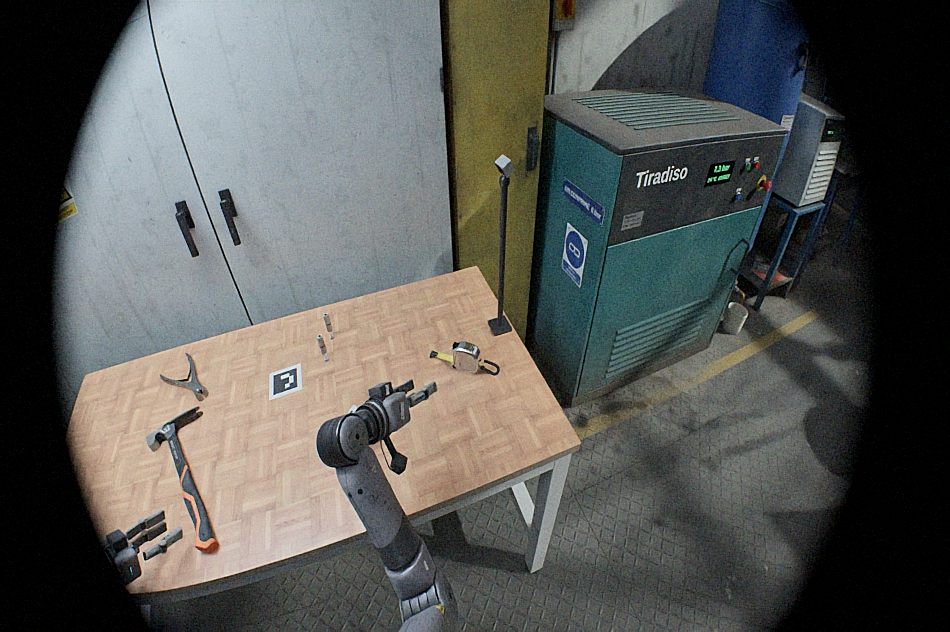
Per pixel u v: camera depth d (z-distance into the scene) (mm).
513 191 1436
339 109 1060
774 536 1283
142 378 1021
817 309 2217
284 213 1153
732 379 1862
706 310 1743
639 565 1282
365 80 1045
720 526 1347
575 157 1313
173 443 841
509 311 1763
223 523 728
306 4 895
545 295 1759
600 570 1282
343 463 560
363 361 1053
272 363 1058
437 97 1141
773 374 1864
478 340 1097
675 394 1820
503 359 1040
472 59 1137
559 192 1463
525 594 1243
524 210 1499
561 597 1229
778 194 1948
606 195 1194
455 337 1109
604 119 1312
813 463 1473
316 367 1043
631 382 1832
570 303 1553
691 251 1469
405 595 595
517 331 1856
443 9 1074
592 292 1383
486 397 950
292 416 925
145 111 864
